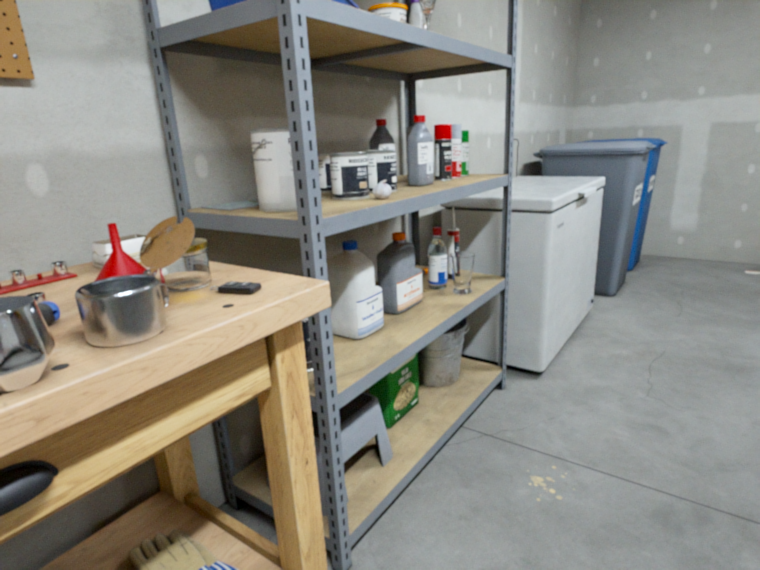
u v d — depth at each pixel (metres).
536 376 2.273
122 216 1.174
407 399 1.816
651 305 3.104
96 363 0.565
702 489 1.520
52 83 1.017
